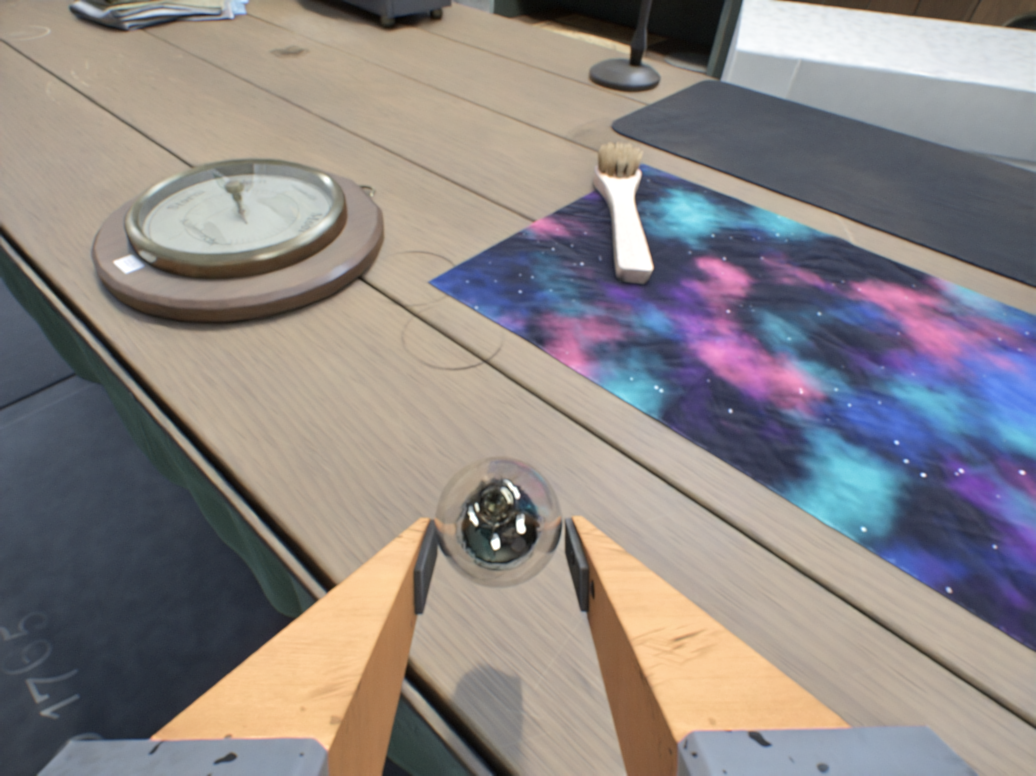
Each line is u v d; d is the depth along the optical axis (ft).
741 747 0.194
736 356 1.197
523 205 1.617
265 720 0.231
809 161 1.888
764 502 0.954
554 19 7.264
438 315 1.259
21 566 3.405
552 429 1.044
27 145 1.741
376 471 0.963
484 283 1.342
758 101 2.263
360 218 1.416
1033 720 0.741
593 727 0.710
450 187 1.673
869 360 1.210
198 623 3.220
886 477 0.996
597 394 1.112
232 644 3.149
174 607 3.276
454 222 1.536
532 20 7.185
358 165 1.745
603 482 0.968
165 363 1.119
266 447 0.988
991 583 0.866
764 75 2.808
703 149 1.918
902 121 2.758
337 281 1.272
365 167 1.738
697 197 1.687
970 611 0.834
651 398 1.105
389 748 1.098
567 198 1.657
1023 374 1.201
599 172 1.681
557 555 0.870
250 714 0.235
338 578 0.830
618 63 2.337
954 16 5.154
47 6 2.776
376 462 0.976
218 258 1.193
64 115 1.905
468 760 0.700
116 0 2.586
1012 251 1.541
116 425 4.174
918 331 1.287
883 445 1.047
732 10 5.290
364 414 1.050
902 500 0.964
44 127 1.834
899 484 0.987
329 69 2.329
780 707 0.236
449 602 0.812
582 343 1.209
